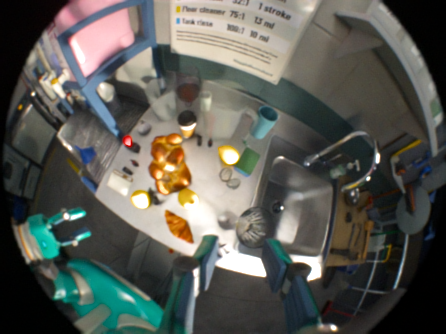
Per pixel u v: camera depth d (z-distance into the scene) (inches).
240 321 30.59
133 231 40.25
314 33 8.10
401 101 5.94
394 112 8.03
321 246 17.32
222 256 12.67
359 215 21.44
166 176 15.57
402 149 9.43
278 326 28.88
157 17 10.49
